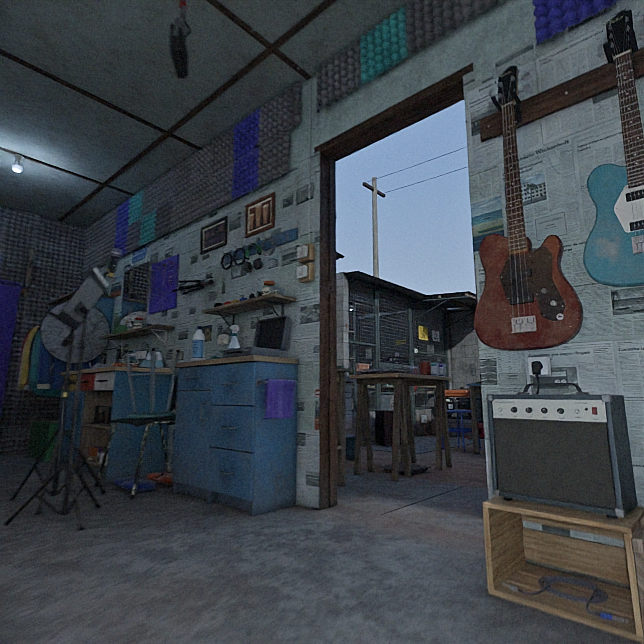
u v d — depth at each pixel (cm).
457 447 513.8
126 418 288.9
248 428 221.8
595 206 145.5
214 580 139.2
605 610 118.8
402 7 226.0
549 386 158.2
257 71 269.9
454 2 205.1
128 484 262.9
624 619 112.4
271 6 225.6
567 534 148.8
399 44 223.9
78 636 107.7
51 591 132.4
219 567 149.7
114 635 107.9
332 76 257.3
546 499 128.4
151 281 387.6
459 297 632.4
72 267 503.9
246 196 305.9
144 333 375.7
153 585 135.8
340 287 555.5
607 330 148.3
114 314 437.6
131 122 320.6
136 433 318.2
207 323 318.9
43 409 466.9
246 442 221.4
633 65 151.7
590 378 149.9
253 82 279.2
